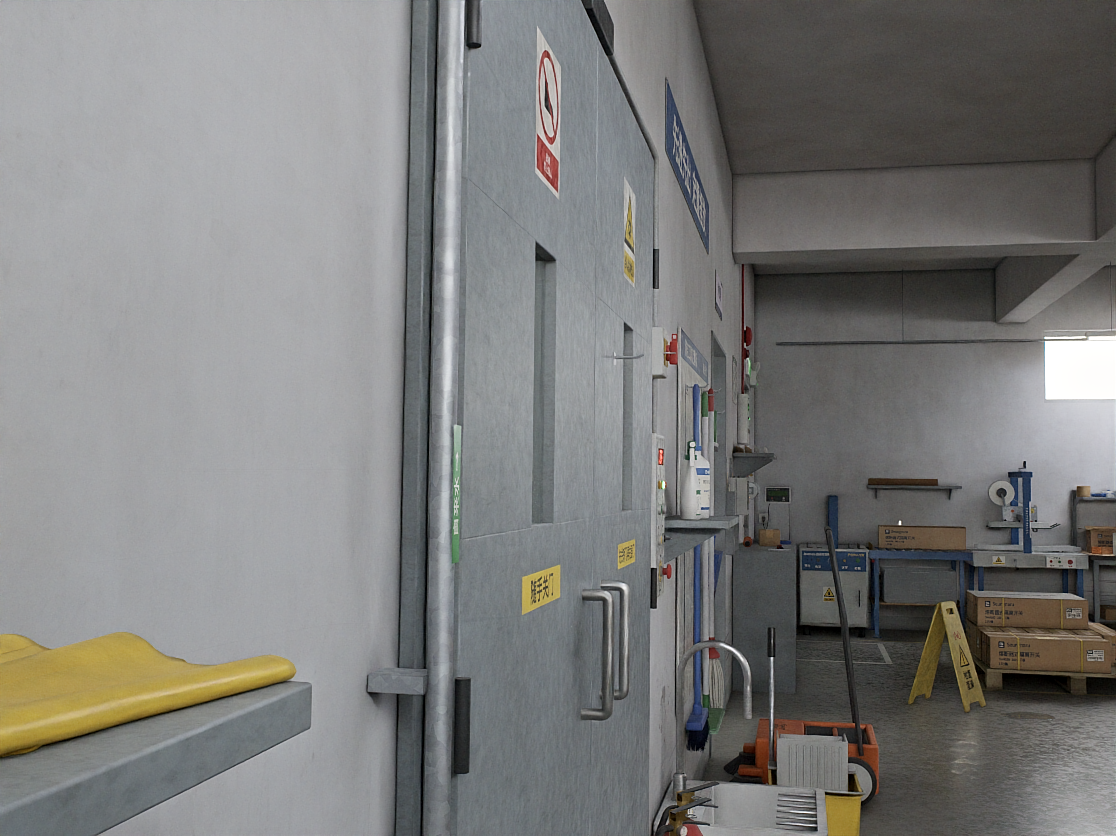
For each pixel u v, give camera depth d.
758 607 7.023
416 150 1.239
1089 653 7.089
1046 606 7.706
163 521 0.765
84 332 0.681
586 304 1.936
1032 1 4.511
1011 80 5.394
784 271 10.350
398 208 1.213
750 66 5.253
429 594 1.128
